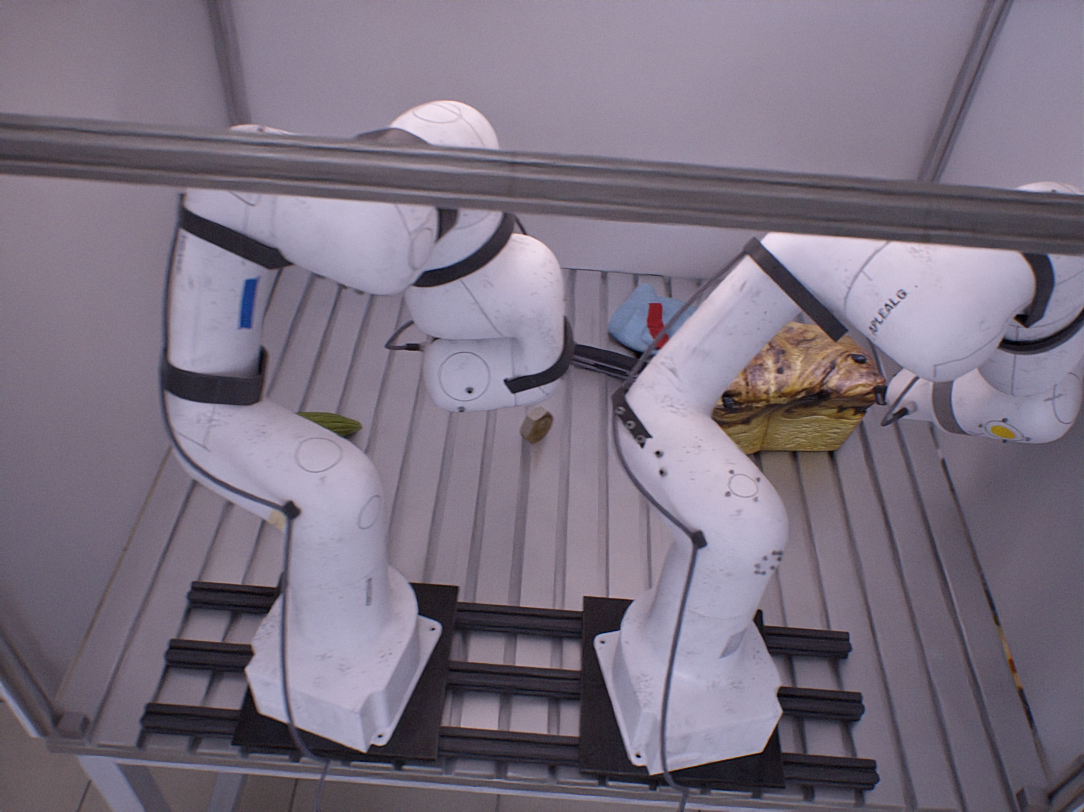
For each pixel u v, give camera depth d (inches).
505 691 34.06
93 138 15.52
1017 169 38.87
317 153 15.54
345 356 46.66
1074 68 35.11
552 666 35.64
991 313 23.27
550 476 41.77
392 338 35.23
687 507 26.17
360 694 29.64
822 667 35.67
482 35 43.56
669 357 27.76
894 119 45.31
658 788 32.25
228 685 33.90
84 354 33.38
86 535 34.59
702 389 28.10
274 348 46.81
